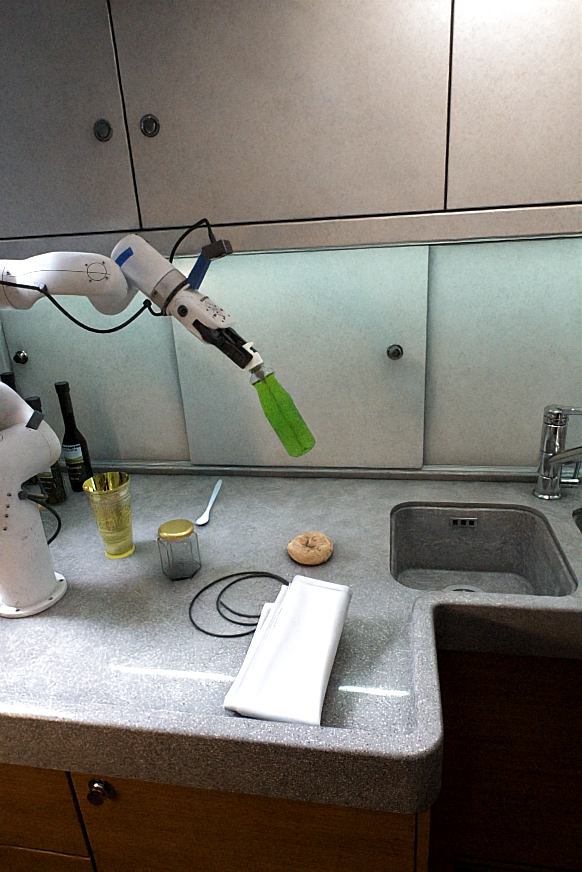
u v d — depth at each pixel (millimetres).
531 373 1281
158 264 987
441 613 910
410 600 956
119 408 1497
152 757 724
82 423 1533
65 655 881
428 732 678
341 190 1014
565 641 891
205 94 995
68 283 915
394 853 734
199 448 1474
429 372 1320
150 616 957
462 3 885
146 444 1523
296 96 972
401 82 938
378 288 1249
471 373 1304
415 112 950
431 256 1226
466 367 1301
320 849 757
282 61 956
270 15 935
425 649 807
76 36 996
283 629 823
